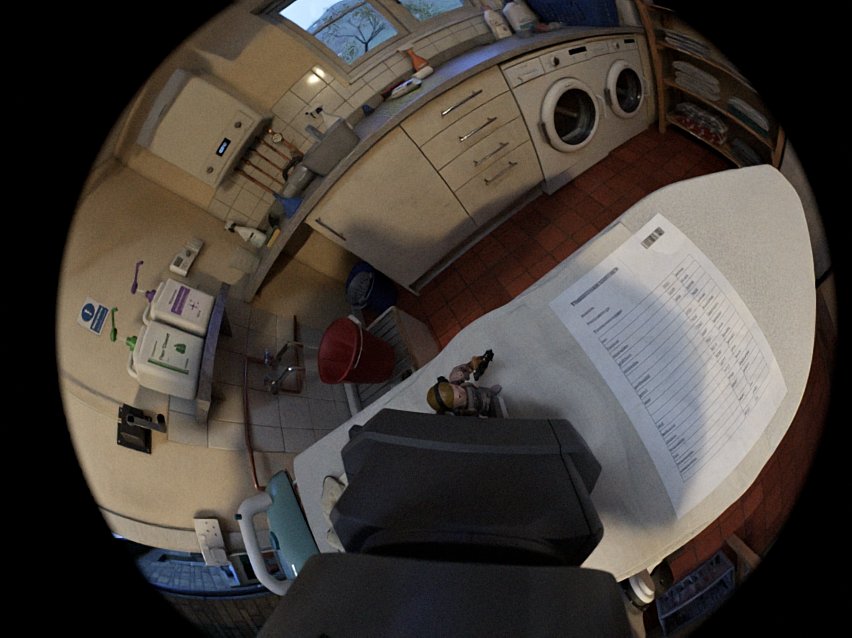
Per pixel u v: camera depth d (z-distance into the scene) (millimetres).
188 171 459
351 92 770
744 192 86
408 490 62
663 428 123
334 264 1646
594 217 1051
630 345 157
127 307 284
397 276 1279
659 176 857
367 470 69
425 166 846
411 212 1004
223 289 627
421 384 250
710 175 121
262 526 411
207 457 406
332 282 1700
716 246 120
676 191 151
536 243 1195
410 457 78
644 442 129
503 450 81
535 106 721
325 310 1432
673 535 79
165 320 384
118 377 194
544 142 891
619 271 176
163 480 215
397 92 666
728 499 57
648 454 124
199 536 197
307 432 815
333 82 677
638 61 418
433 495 60
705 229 128
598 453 147
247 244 1067
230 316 770
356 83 736
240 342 763
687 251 139
